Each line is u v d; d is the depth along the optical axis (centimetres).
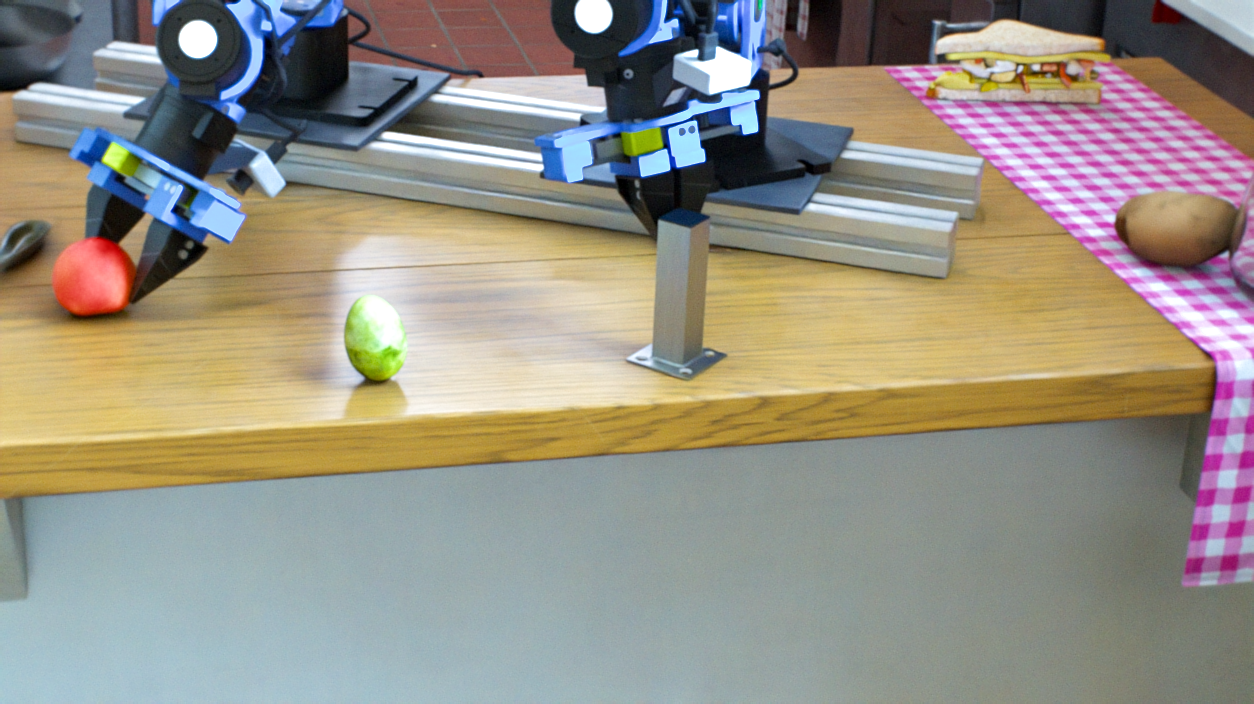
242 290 155.5
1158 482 185.3
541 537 173.3
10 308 150.9
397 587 172.1
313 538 168.6
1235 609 193.1
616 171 145.4
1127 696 194.3
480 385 142.8
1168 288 162.9
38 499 161.9
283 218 168.6
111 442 134.1
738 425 144.1
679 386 143.9
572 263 162.7
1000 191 181.1
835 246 164.3
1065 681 191.9
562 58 517.9
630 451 143.0
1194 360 151.3
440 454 139.8
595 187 168.2
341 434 137.6
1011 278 163.7
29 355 144.1
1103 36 322.2
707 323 153.6
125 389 140.0
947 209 174.7
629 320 153.5
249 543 167.5
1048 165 187.4
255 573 168.7
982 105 202.1
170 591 167.6
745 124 148.2
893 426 147.0
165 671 170.4
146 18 533.8
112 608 167.0
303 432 136.9
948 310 157.5
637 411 141.9
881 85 206.7
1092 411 150.3
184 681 171.2
